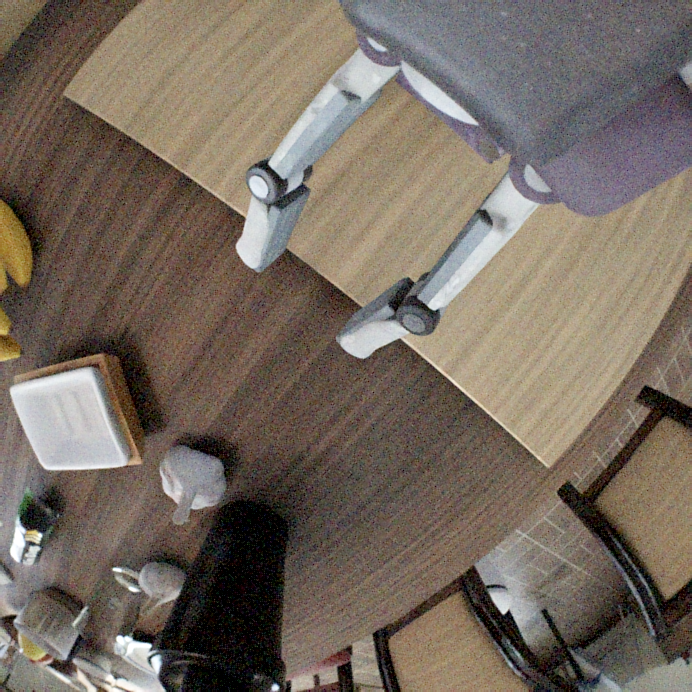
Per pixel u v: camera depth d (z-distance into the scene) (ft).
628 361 0.837
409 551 1.055
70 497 0.944
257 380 0.845
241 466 0.918
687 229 0.712
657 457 1.623
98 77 0.532
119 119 0.583
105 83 0.542
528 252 0.732
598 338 0.808
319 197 0.681
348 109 0.173
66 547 1.029
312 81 0.597
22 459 0.894
